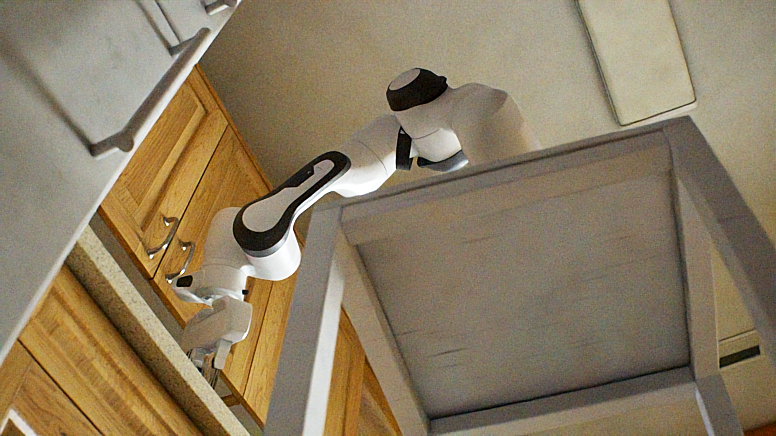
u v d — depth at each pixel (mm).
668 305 897
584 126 2457
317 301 706
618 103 2336
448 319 924
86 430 850
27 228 657
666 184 805
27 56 728
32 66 732
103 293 946
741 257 571
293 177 1382
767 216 2605
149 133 1777
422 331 936
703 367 908
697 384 914
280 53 2372
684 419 3203
